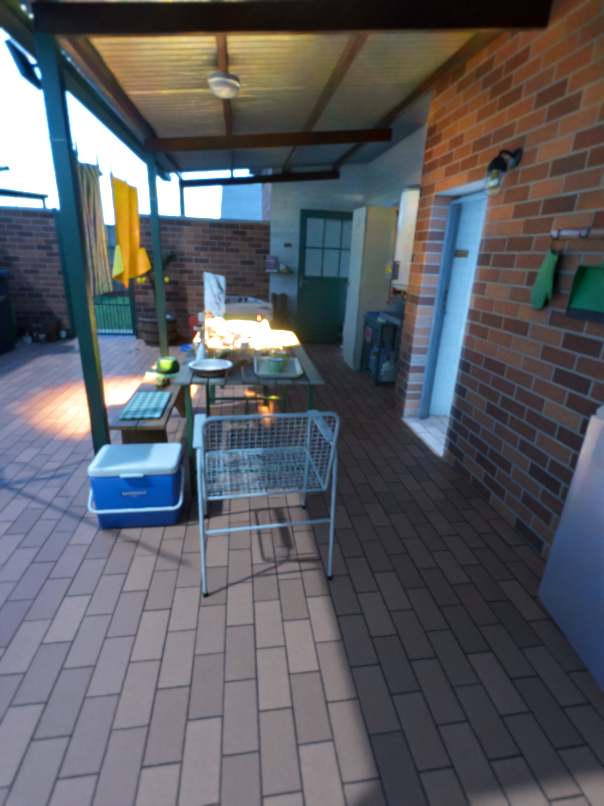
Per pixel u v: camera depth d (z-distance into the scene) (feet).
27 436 10.152
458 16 6.328
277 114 11.830
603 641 4.564
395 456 10.022
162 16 5.797
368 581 6.104
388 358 15.151
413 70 9.559
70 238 6.499
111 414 11.720
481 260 8.411
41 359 16.915
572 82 6.088
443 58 8.965
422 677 4.735
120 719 4.170
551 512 6.581
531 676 4.806
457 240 11.111
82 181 6.983
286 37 7.593
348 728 4.187
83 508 7.481
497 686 4.674
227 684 4.557
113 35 5.816
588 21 5.801
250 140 12.662
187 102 10.382
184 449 9.870
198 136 12.424
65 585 5.775
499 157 7.193
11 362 16.297
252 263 21.045
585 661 4.827
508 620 5.548
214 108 10.938
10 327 17.802
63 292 20.177
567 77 6.179
